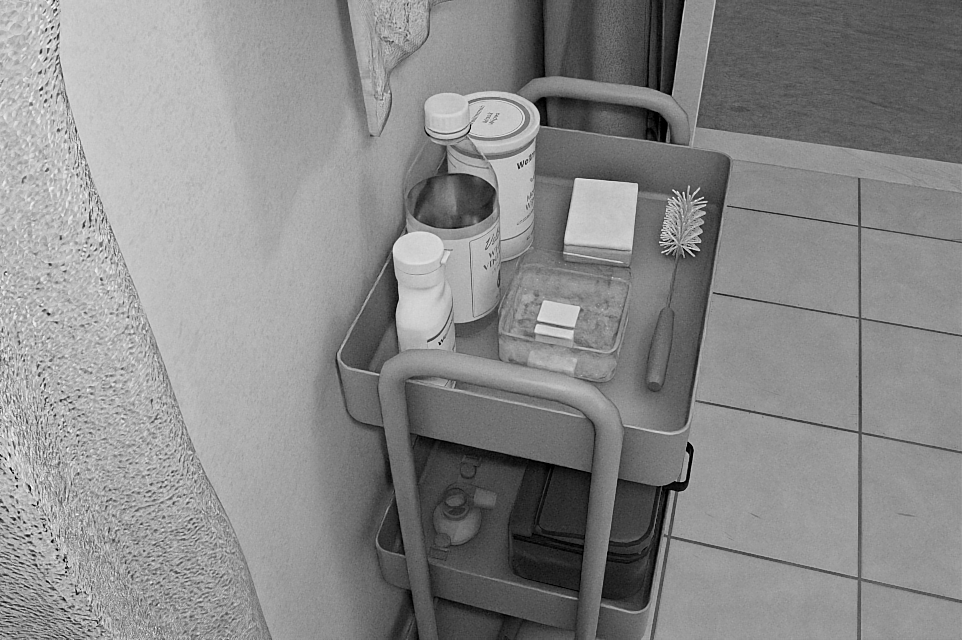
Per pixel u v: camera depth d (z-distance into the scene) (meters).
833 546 1.490
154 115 0.508
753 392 1.726
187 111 0.539
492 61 1.203
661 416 0.809
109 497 0.369
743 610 1.415
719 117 2.389
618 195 0.985
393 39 0.612
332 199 0.773
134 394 0.354
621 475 0.759
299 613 0.875
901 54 2.600
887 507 1.539
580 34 1.411
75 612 0.327
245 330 0.662
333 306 0.819
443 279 0.740
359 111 0.795
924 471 1.588
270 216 0.668
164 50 0.506
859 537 1.500
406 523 0.868
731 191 2.164
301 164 0.702
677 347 0.867
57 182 0.288
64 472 0.339
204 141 0.563
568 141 1.014
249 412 0.693
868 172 2.199
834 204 2.120
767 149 2.275
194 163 0.557
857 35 2.683
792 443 1.639
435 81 0.985
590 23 1.366
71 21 0.430
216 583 0.450
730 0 2.856
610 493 0.747
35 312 0.305
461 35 1.047
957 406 1.689
